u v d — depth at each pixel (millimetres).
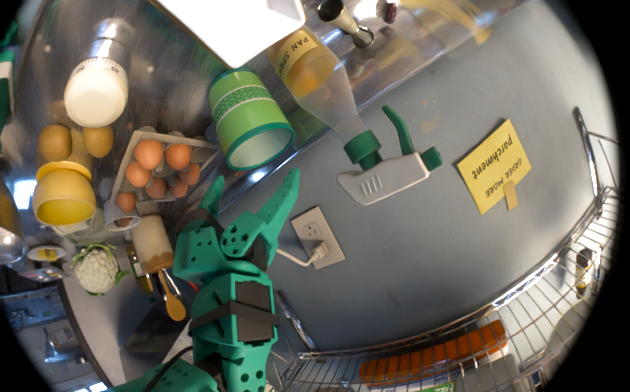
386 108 141
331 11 181
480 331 160
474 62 200
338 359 339
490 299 187
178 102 209
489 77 189
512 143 178
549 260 111
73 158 144
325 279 354
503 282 177
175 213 547
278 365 436
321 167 352
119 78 92
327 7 174
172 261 439
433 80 245
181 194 324
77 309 346
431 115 254
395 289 287
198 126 276
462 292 221
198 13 100
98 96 83
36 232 138
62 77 69
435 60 215
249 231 110
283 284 404
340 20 169
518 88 158
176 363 59
